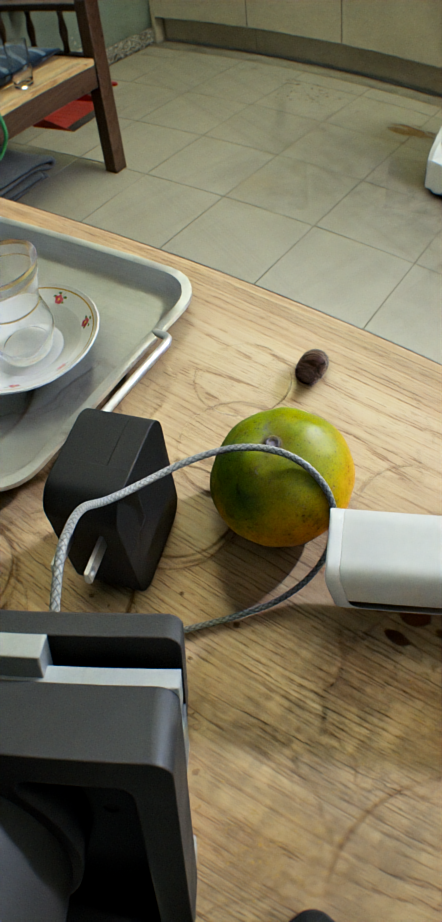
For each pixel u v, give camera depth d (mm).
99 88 1771
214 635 367
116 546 331
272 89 2349
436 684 339
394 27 2097
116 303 527
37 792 109
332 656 355
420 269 1648
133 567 349
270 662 356
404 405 449
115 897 135
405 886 278
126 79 2525
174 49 2714
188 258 1728
